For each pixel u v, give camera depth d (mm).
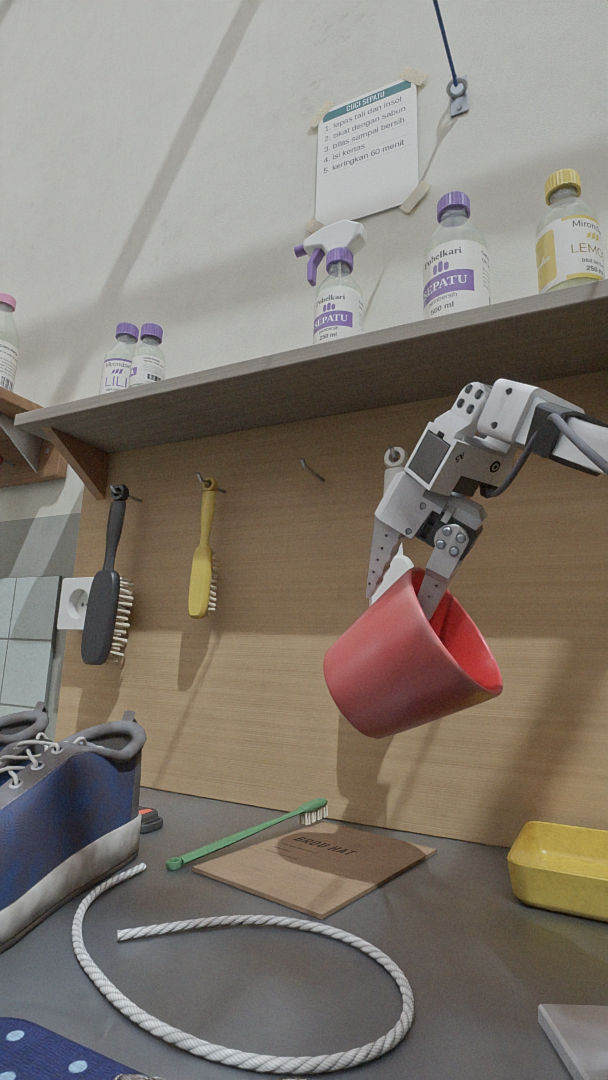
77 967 299
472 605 579
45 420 741
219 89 955
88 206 1051
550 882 385
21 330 1063
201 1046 234
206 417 715
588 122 650
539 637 545
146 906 376
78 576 835
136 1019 252
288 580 679
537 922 371
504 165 687
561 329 500
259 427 741
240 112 919
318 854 480
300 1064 226
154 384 660
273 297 805
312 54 873
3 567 946
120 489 773
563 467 567
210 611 719
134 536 802
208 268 876
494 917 377
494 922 370
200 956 316
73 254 1040
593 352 535
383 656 375
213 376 622
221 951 322
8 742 496
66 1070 220
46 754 398
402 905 392
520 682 544
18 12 1357
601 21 668
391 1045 242
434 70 763
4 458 969
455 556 372
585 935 354
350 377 601
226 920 351
